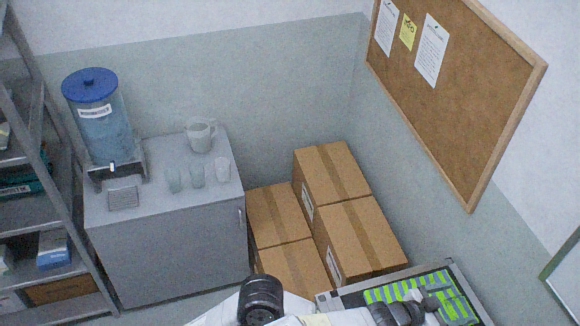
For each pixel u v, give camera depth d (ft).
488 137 4.663
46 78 6.315
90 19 5.920
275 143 8.466
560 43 3.667
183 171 6.976
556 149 3.915
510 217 4.650
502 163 4.607
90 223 6.312
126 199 6.591
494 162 4.619
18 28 5.570
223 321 3.588
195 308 8.331
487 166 4.725
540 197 4.201
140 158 6.457
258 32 6.743
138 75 6.682
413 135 6.074
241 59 6.986
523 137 4.259
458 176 5.307
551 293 4.229
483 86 4.584
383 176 7.420
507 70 4.222
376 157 7.539
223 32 6.583
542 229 4.255
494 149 4.569
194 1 6.141
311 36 7.051
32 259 7.044
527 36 3.979
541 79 3.910
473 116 4.829
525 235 4.490
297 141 8.594
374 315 3.688
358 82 7.648
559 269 4.099
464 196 5.270
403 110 6.257
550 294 4.320
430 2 5.170
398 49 6.065
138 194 6.664
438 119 5.476
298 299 3.710
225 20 6.461
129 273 7.280
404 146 6.532
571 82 3.639
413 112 6.009
